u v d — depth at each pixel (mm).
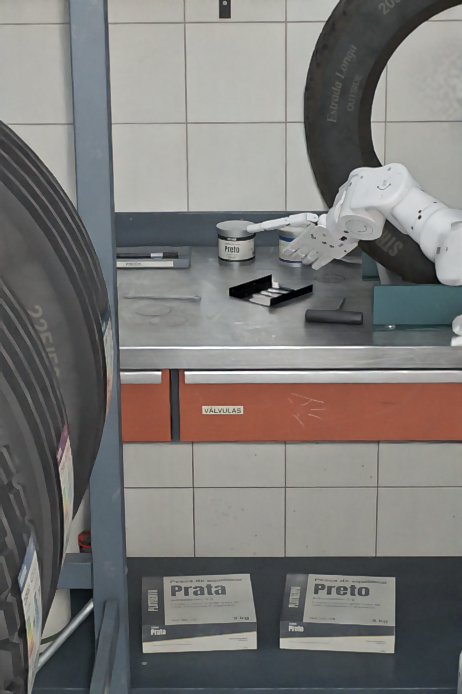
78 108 1789
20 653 1149
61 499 1376
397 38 2681
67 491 1401
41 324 1566
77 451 1620
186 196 3276
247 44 3174
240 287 2975
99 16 1755
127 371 2719
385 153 3243
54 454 1363
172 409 2789
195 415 2773
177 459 3466
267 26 3162
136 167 3258
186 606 3142
